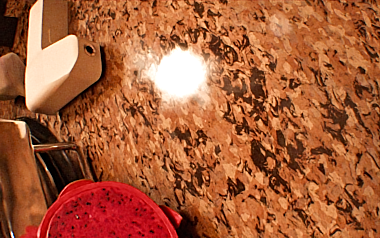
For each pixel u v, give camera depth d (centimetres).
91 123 27.9
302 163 16.9
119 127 25.6
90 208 17.8
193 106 21.5
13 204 18.4
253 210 18.2
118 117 25.8
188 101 21.8
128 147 24.7
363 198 14.6
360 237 14.3
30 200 19.9
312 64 17.1
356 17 15.7
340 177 15.5
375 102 14.8
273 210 17.5
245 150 19.0
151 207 18.6
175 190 21.7
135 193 18.9
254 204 18.2
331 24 16.6
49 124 32.6
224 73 20.4
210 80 21.0
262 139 18.5
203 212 20.2
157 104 23.4
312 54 17.2
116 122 25.8
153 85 23.9
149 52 24.5
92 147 27.4
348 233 14.8
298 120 17.3
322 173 16.2
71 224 16.9
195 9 22.4
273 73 18.5
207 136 20.7
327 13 16.7
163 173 22.4
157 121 23.2
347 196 15.1
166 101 22.9
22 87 35.9
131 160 24.4
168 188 22.0
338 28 16.3
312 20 17.3
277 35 18.5
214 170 20.1
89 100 28.4
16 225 17.6
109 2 28.7
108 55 27.5
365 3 15.4
